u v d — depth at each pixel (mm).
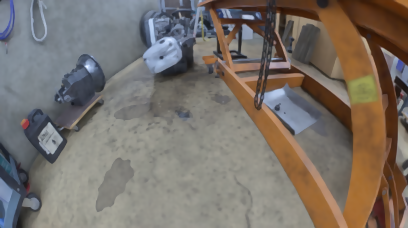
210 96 788
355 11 107
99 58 996
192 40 758
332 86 874
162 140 555
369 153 132
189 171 444
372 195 100
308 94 775
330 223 179
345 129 507
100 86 794
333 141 468
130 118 675
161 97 812
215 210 338
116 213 310
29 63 319
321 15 183
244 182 401
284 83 788
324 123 562
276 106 653
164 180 418
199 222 312
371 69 113
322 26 918
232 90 791
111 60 1161
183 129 599
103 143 542
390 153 198
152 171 444
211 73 1014
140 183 405
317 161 413
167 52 735
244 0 501
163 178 424
